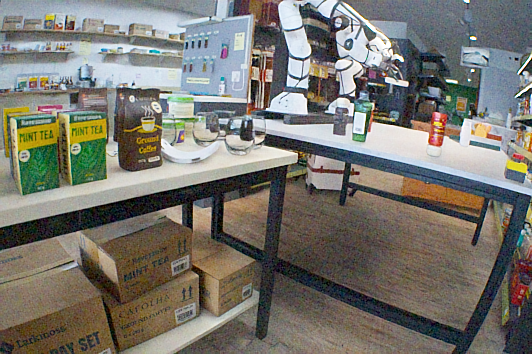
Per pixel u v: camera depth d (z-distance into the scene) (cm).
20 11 304.6
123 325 72.1
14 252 67.0
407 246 199.8
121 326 71.6
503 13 272.1
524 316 82.4
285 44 318.1
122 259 69.5
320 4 145.9
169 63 545.3
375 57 146.6
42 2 327.3
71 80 401.2
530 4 213.7
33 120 39.8
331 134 124.1
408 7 369.9
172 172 62.4
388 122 493.1
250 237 199.8
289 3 147.6
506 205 238.5
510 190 69.4
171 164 68.6
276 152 93.2
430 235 219.4
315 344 109.8
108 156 70.8
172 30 528.8
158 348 77.1
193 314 91.8
